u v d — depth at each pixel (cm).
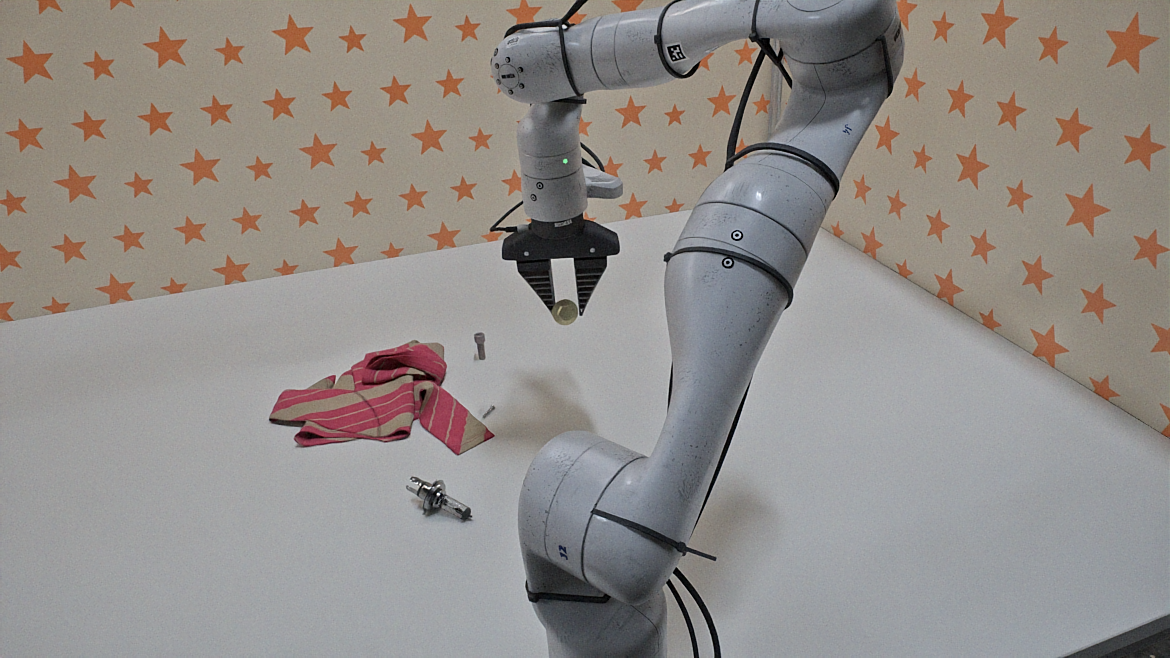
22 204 137.8
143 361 129.3
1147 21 90.4
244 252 154.5
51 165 136.4
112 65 132.5
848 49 55.7
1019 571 79.8
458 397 114.9
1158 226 94.2
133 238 146.6
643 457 49.6
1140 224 96.5
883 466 96.1
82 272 146.4
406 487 92.5
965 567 80.7
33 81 129.7
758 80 172.9
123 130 137.7
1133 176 96.2
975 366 115.6
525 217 170.4
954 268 131.0
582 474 47.6
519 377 119.1
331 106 147.2
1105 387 106.1
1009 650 71.4
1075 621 73.8
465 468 99.8
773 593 79.1
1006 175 116.2
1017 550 82.4
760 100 175.3
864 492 92.0
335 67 144.2
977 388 110.4
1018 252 116.8
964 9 117.7
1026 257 115.5
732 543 85.7
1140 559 80.2
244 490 97.8
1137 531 83.8
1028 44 107.7
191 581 84.1
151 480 100.4
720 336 49.0
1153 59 90.7
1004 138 115.2
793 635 74.3
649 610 53.4
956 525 86.3
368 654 74.7
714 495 92.9
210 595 82.2
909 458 97.2
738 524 88.3
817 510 89.7
